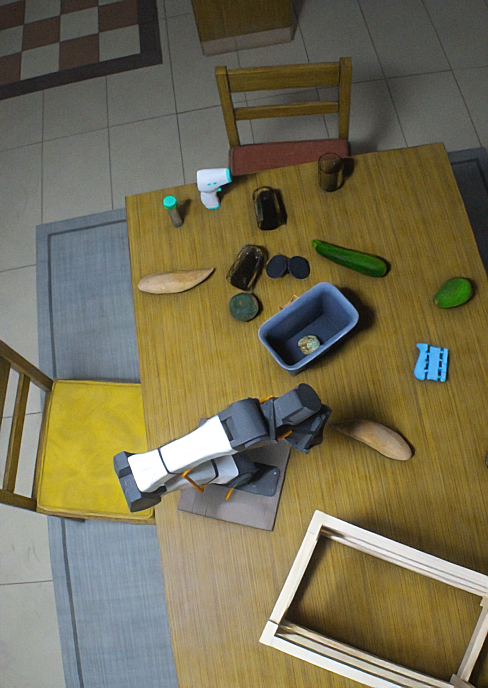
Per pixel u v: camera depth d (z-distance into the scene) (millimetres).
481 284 1647
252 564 1448
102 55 3058
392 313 1640
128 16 3144
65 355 2492
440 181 1767
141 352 1661
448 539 1427
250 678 1352
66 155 2849
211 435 1128
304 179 1805
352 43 2945
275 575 1434
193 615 1415
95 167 2809
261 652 1372
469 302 1632
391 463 1505
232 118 2088
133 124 2877
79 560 2201
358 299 1662
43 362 2489
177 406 1601
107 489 1807
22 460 2359
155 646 2072
